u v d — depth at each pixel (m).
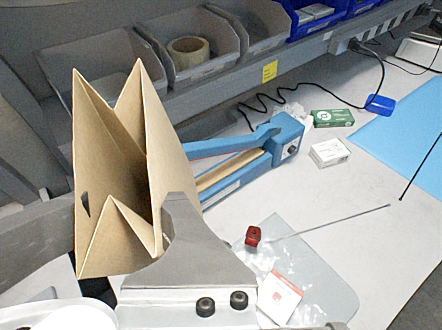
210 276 0.081
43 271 0.556
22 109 0.523
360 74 1.039
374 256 0.564
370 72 1.048
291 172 0.720
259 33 0.745
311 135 0.815
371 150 0.766
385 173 0.712
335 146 0.727
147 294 0.074
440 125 0.831
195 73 0.553
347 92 0.960
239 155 0.667
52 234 0.125
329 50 0.788
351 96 0.944
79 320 0.051
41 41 0.505
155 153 0.162
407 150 0.763
